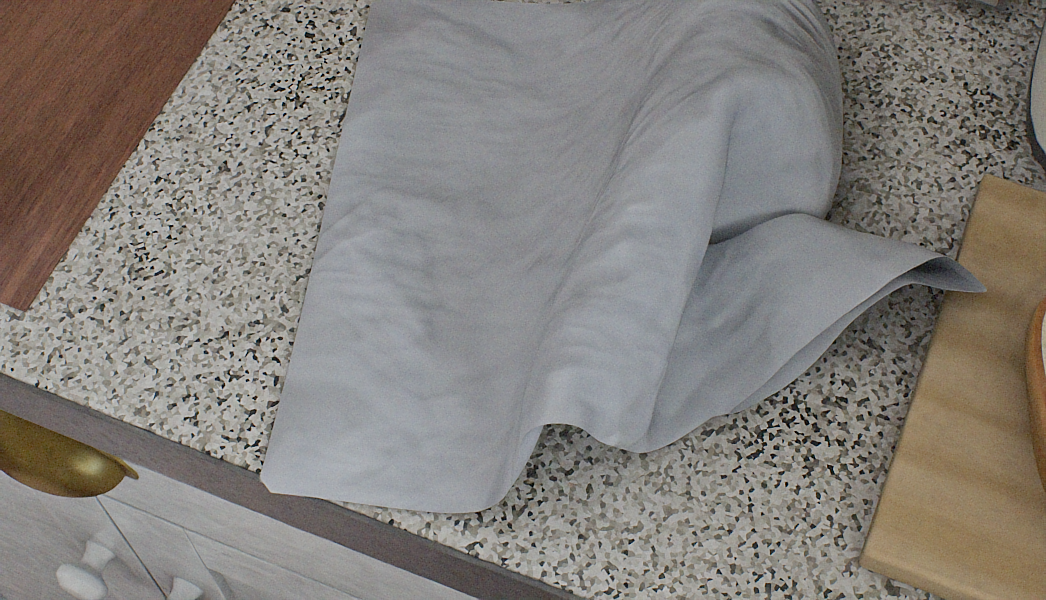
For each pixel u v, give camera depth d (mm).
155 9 710
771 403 576
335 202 633
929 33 684
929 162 641
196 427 580
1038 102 623
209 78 684
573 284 512
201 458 572
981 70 670
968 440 546
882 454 562
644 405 520
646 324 505
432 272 613
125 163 657
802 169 578
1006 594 511
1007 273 588
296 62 688
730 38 564
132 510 773
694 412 571
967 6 693
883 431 567
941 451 544
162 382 592
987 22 687
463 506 550
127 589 956
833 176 591
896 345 589
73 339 605
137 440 586
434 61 676
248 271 621
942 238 618
